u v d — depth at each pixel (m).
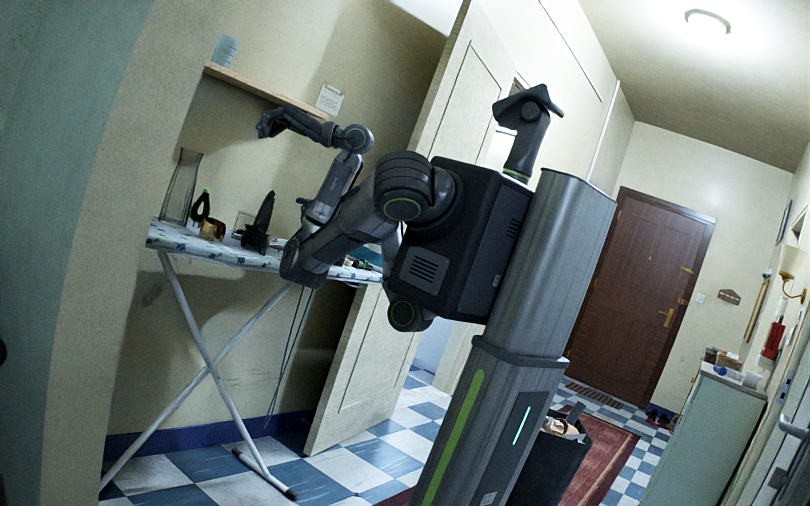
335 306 2.534
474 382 1.080
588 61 4.137
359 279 1.842
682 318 5.514
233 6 1.548
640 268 5.799
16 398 0.909
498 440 1.086
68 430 0.886
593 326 5.983
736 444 2.309
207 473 1.901
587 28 3.916
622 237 5.923
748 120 4.313
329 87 2.027
